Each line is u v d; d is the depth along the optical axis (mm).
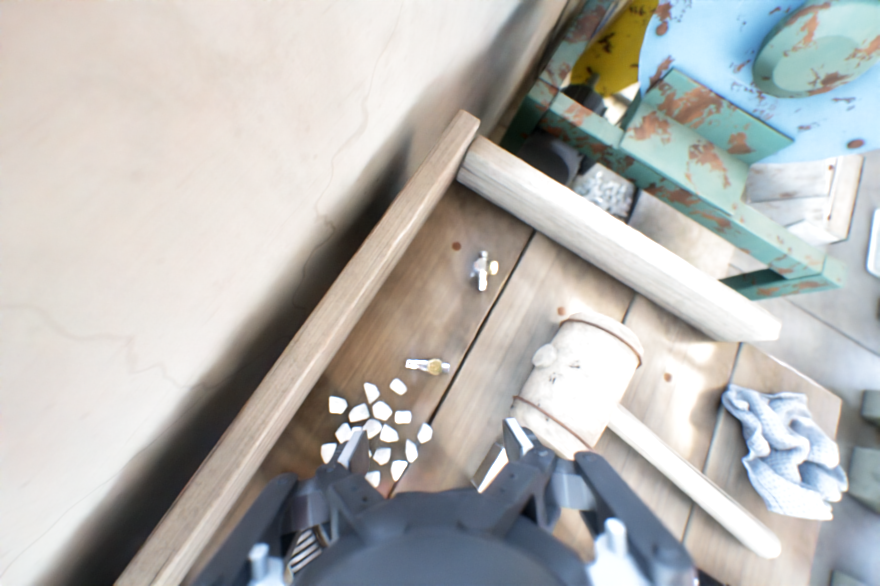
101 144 118
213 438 405
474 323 400
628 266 402
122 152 125
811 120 413
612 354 321
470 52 461
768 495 359
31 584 233
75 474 209
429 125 484
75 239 128
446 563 57
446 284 408
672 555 81
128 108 119
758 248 484
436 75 390
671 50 429
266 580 94
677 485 357
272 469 335
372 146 336
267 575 96
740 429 413
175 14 116
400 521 93
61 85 100
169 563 236
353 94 249
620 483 113
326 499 125
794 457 369
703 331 433
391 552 61
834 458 377
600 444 385
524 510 117
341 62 215
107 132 117
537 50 1234
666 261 376
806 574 380
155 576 233
